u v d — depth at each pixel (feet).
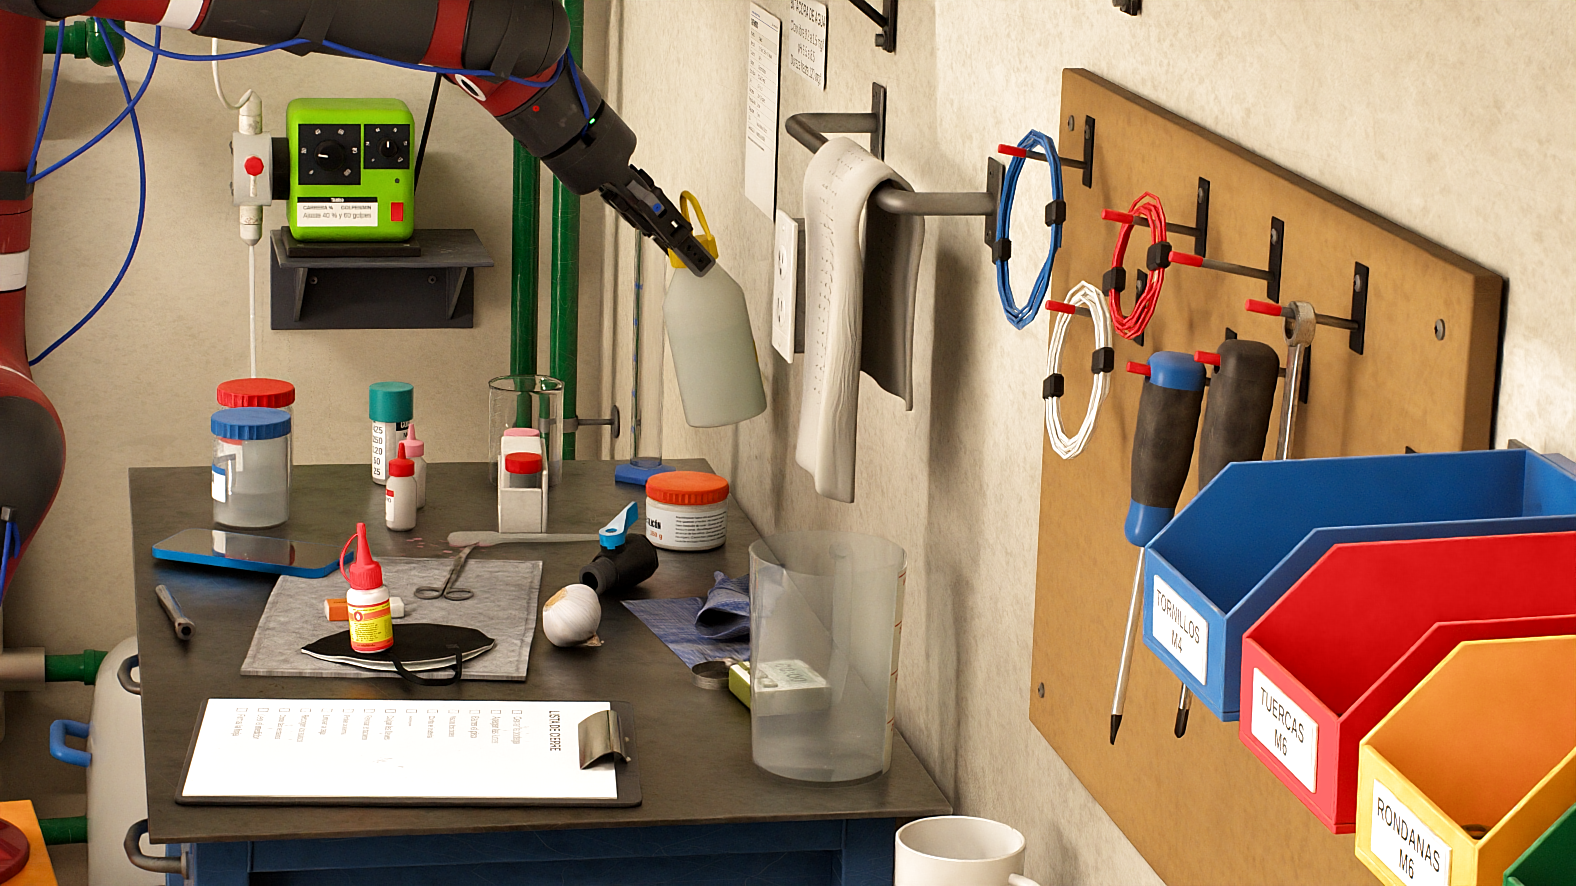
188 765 8.032
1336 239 5.481
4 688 13.360
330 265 12.811
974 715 8.014
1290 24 5.848
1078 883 7.187
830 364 7.953
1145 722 6.513
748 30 10.608
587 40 13.500
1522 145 4.912
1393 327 5.247
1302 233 5.633
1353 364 5.415
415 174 13.175
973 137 7.944
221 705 8.451
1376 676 4.320
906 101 8.585
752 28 10.492
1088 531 6.866
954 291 8.139
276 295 13.475
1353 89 5.563
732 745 8.331
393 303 13.572
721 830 7.999
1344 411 5.457
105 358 13.431
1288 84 5.862
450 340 13.678
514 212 13.349
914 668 8.591
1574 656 3.907
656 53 12.315
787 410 10.104
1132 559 6.579
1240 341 5.596
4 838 9.110
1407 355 5.193
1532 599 4.336
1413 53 5.310
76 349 13.401
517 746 8.226
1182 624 4.500
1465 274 4.973
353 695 8.608
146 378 13.480
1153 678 6.460
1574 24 4.735
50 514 13.535
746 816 7.862
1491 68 5.016
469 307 13.634
